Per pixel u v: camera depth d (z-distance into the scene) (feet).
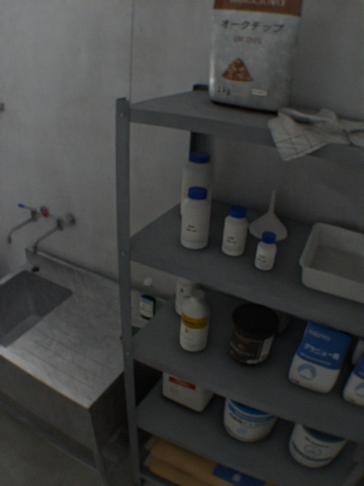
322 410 3.633
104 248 6.169
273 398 3.792
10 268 7.825
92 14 4.455
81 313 5.993
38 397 5.076
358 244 3.730
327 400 3.746
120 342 5.458
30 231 6.933
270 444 4.723
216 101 3.290
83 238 6.307
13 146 6.217
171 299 5.168
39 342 5.351
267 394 3.839
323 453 4.153
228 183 4.692
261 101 3.078
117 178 3.369
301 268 3.517
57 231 6.552
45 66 5.179
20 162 6.294
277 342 4.526
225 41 3.027
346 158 2.401
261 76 2.981
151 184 5.227
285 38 2.809
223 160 4.590
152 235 3.914
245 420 4.520
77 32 4.681
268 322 4.067
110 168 5.434
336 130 2.606
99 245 6.195
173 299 5.170
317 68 3.590
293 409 3.660
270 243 3.350
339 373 4.077
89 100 5.094
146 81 4.581
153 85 4.564
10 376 5.261
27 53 5.223
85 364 5.086
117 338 5.571
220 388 3.920
